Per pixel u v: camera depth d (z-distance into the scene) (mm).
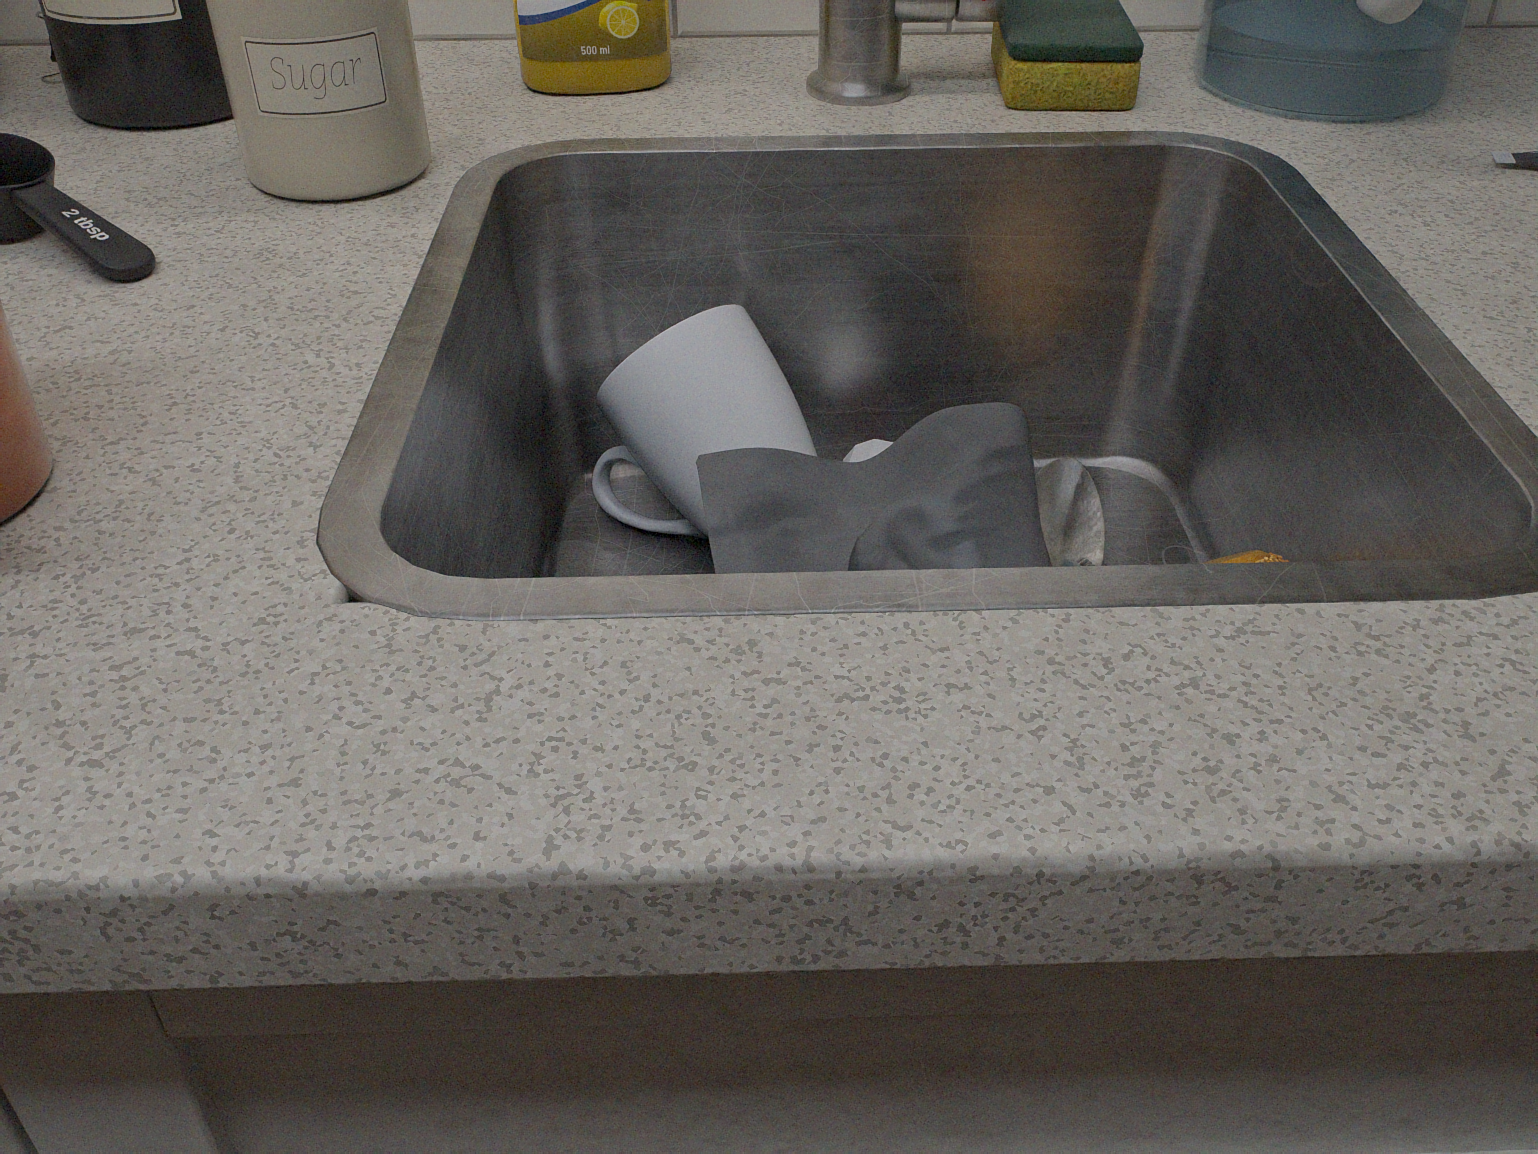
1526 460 429
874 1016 374
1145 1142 429
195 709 342
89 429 449
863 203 664
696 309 690
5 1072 377
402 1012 367
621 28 694
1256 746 330
